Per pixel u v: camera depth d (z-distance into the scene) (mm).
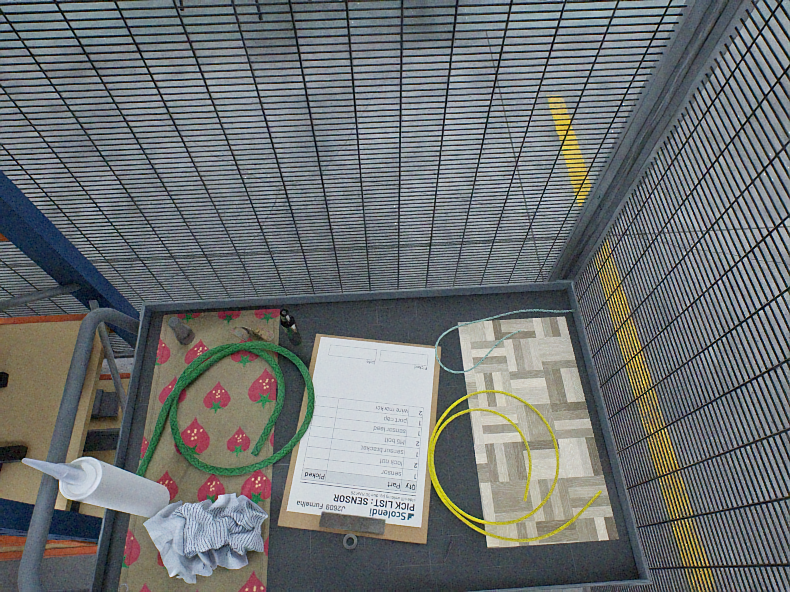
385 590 754
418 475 827
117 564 770
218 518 796
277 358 924
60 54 747
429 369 912
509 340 942
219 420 871
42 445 1088
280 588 755
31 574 691
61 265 984
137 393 895
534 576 763
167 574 763
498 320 961
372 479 824
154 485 770
